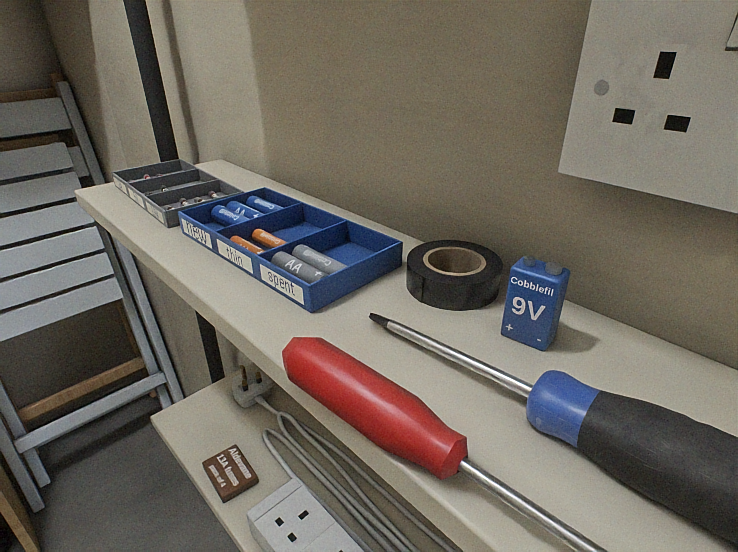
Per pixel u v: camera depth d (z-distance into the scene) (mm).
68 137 1016
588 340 260
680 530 165
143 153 798
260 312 285
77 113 980
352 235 361
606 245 267
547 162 276
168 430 624
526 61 265
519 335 255
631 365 241
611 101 214
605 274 274
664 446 163
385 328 270
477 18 277
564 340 260
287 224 390
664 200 238
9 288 923
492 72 282
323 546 450
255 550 485
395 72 336
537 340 249
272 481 556
